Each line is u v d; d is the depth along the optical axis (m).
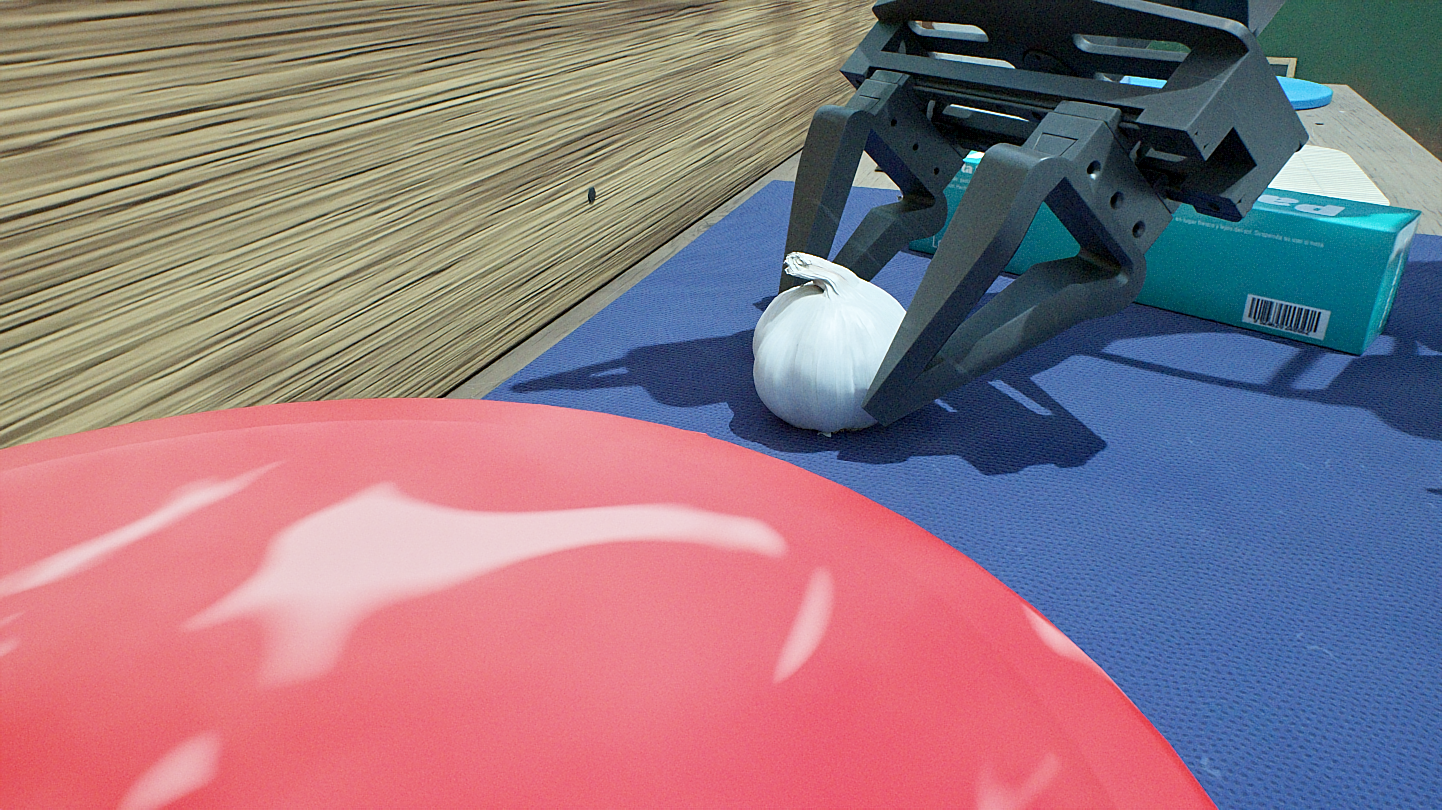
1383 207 0.355
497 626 0.099
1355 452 0.286
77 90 0.192
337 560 0.110
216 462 0.130
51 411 0.197
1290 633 0.214
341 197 0.264
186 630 0.099
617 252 0.424
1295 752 0.184
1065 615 0.220
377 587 0.105
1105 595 0.226
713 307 0.393
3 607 0.102
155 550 0.112
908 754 0.084
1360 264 0.338
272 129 0.238
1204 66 0.227
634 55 0.411
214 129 0.223
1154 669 0.204
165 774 0.082
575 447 0.133
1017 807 0.079
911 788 0.081
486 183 0.325
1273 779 0.178
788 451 0.287
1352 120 0.756
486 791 0.081
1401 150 0.659
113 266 0.205
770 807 0.079
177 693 0.091
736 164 0.546
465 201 0.316
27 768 0.083
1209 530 0.250
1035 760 0.083
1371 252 0.335
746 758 0.084
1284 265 0.354
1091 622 0.218
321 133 0.254
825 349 0.272
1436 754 0.183
